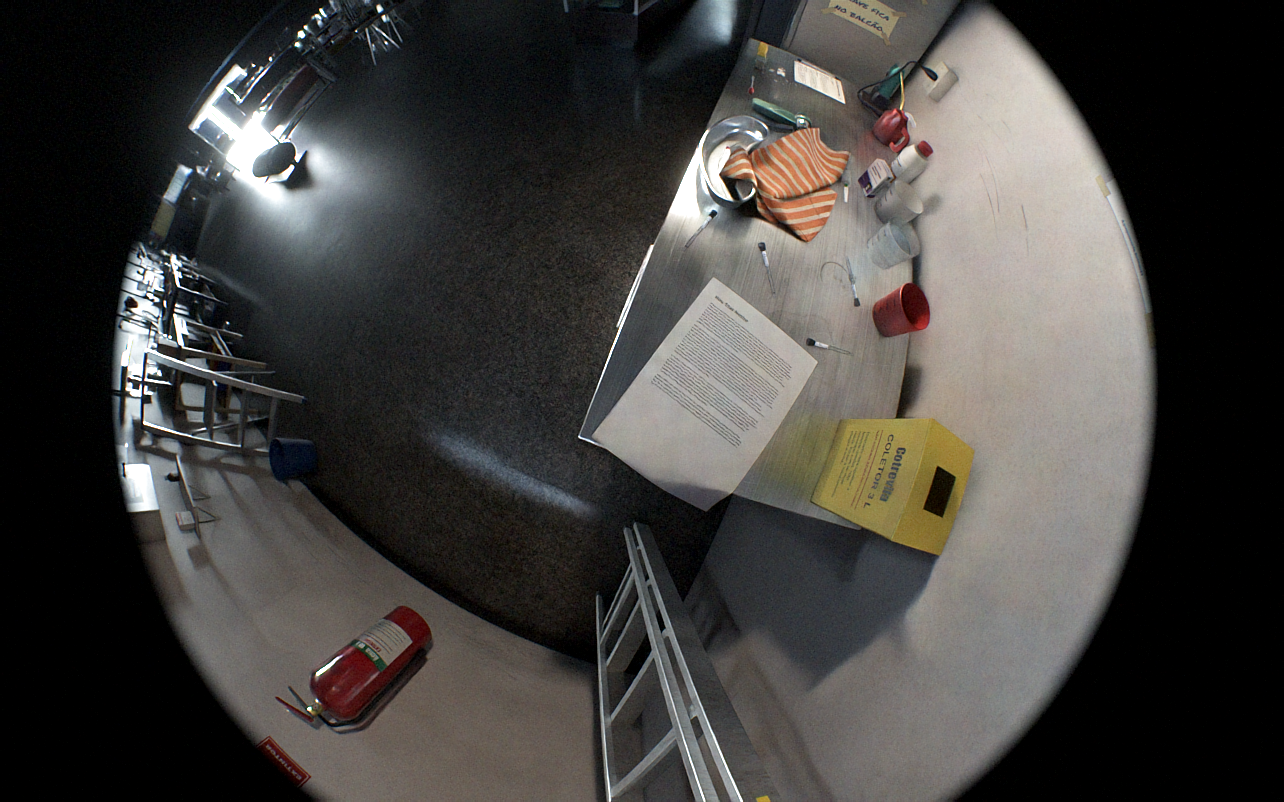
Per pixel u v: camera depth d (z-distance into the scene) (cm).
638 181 140.9
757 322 47.1
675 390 46.3
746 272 47.8
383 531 126.8
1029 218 17.4
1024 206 17.8
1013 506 17.9
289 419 131.4
